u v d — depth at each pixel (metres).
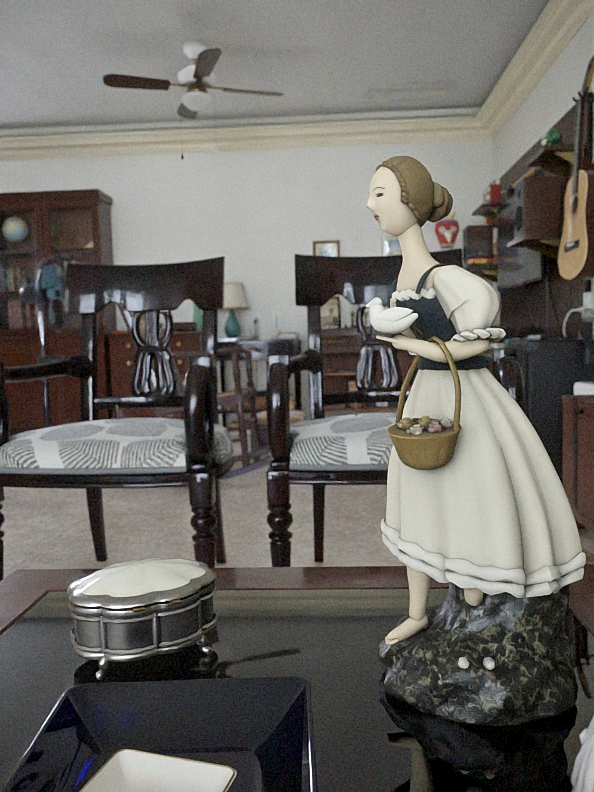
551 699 0.442
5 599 0.687
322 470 1.592
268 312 5.368
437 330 0.451
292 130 5.107
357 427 1.667
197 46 3.847
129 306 2.113
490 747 0.517
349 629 0.684
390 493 0.485
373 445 1.570
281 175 5.267
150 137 5.175
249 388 3.679
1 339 5.133
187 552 2.248
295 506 2.836
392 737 0.512
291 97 4.764
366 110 5.077
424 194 0.439
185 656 1.497
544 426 2.932
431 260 0.448
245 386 5.431
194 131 5.121
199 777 0.377
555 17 3.367
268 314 5.369
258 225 5.311
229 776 0.371
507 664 0.450
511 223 4.179
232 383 5.435
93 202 5.055
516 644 0.461
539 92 3.992
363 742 0.510
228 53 4.014
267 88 4.583
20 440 1.691
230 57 4.071
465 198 5.207
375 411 5.392
